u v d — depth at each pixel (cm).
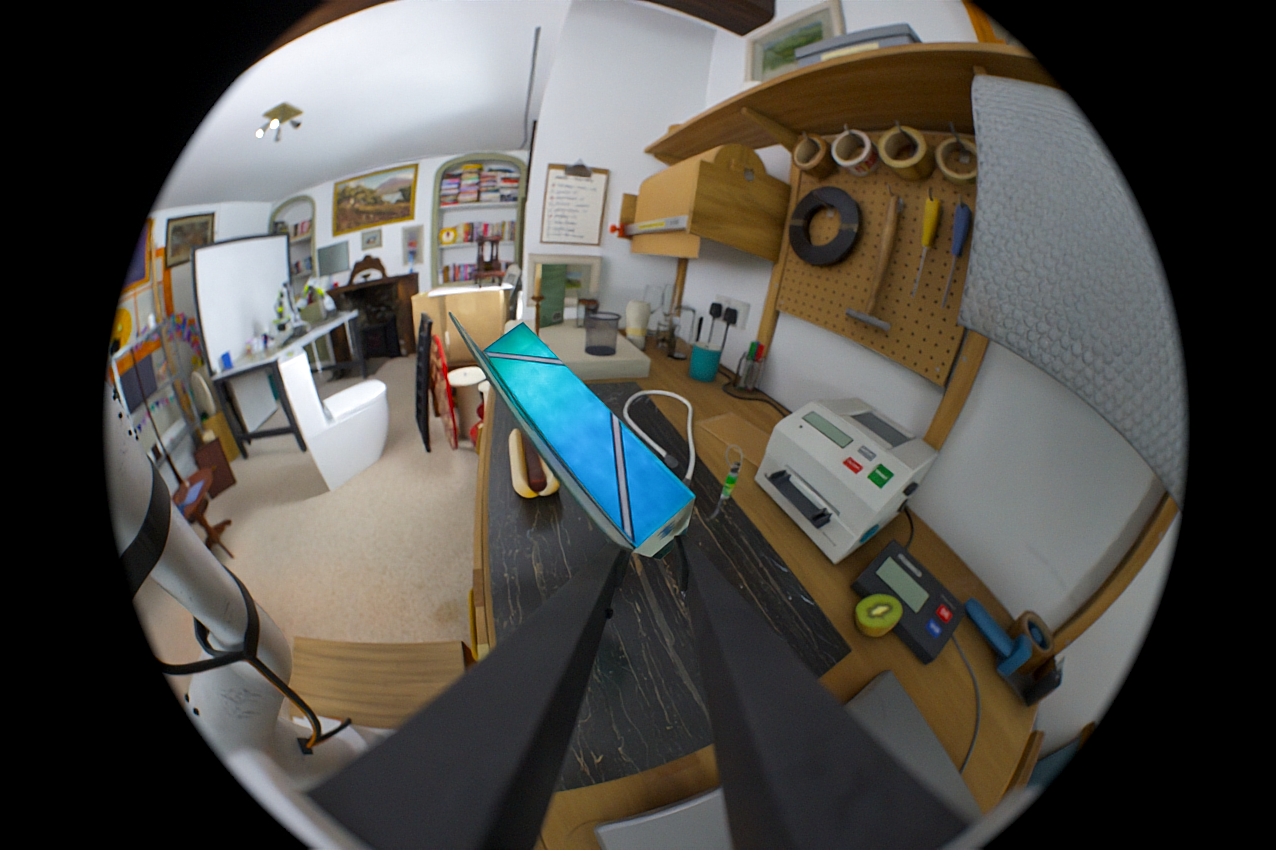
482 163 231.9
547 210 87.4
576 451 8.5
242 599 5.0
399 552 104.3
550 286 90.1
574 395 9.3
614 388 70.8
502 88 99.5
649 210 83.6
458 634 83.0
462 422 175.8
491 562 28.9
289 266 135.5
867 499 28.8
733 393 78.2
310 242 177.5
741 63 52.0
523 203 190.0
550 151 75.3
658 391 71.1
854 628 25.1
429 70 55.3
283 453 125.5
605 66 57.5
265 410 142.6
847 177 41.8
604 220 97.9
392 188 188.4
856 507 30.0
